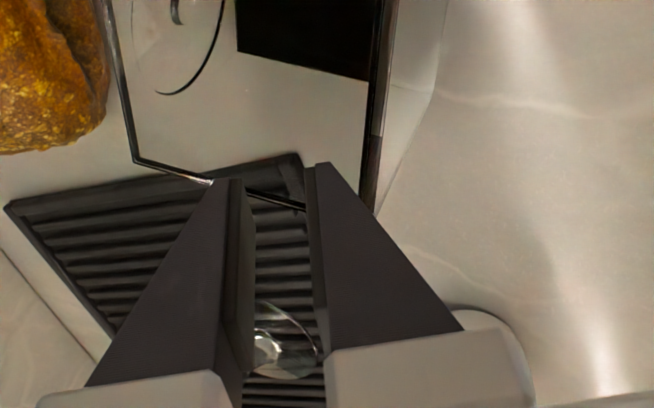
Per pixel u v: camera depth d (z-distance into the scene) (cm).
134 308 9.5
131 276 39.0
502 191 27.2
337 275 9.5
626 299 28.6
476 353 7.9
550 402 34.6
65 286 43.9
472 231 29.1
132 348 9.0
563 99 23.8
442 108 25.7
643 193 25.1
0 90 24.7
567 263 28.4
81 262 40.4
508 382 7.6
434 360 7.9
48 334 46.0
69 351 47.3
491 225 28.5
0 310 43.1
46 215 38.7
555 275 29.1
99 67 28.0
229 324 9.3
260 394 43.4
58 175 36.6
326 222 10.4
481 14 22.8
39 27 24.7
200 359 8.7
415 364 7.9
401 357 8.0
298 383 40.1
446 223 29.3
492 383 7.6
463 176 27.4
